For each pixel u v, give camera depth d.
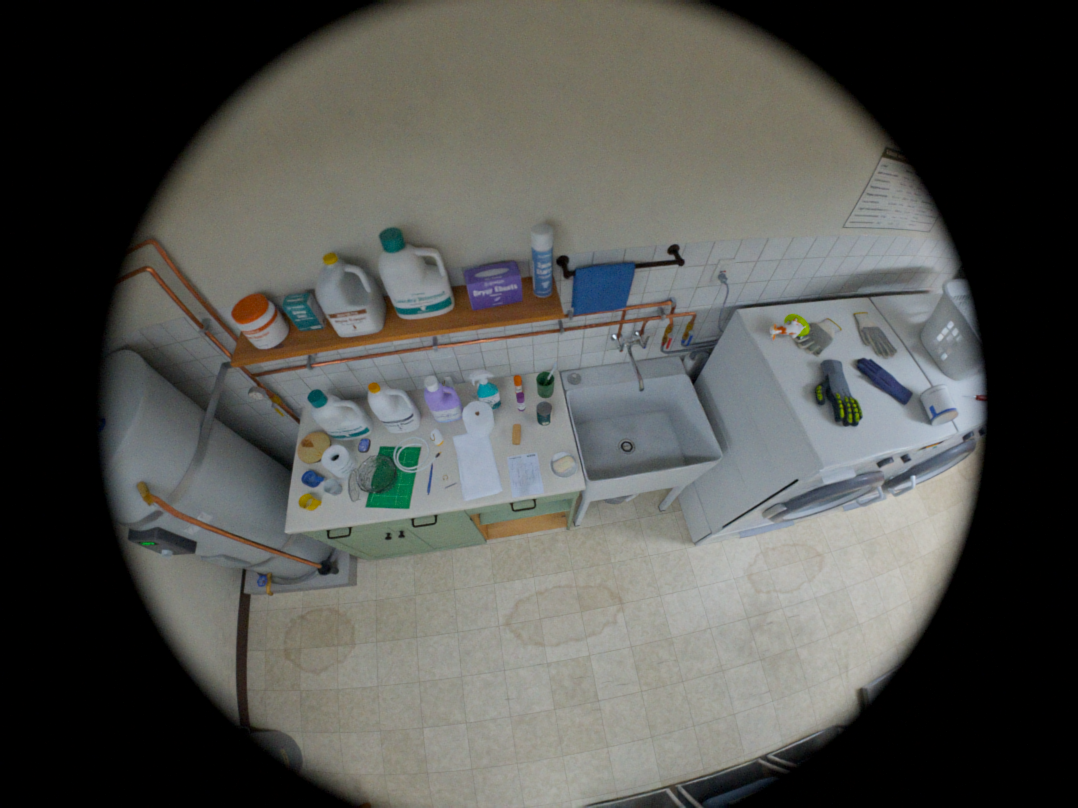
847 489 1.356
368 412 1.711
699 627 2.014
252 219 0.962
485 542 2.154
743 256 1.389
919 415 1.230
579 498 2.410
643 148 0.994
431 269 1.151
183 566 1.643
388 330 1.204
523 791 1.624
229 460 1.368
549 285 1.236
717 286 1.510
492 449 1.607
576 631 2.024
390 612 2.076
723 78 0.845
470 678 1.907
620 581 2.154
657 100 0.886
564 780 1.651
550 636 2.013
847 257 1.457
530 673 1.919
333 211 1.001
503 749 1.731
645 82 0.845
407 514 1.471
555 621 2.052
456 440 1.630
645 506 2.377
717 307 1.623
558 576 2.175
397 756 1.700
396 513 1.473
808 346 1.382
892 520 2.267
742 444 1.595
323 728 1.751
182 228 0.918
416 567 2.206
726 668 1.899
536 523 2.227
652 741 1.734
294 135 0.810
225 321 1.237
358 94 0.769
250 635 1.981
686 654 1.946
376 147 0.882
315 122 0.798
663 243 1.289
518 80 0.809
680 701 1.828
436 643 1.996
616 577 2.166
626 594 2.117
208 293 1.125
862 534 2.234
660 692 1.855
